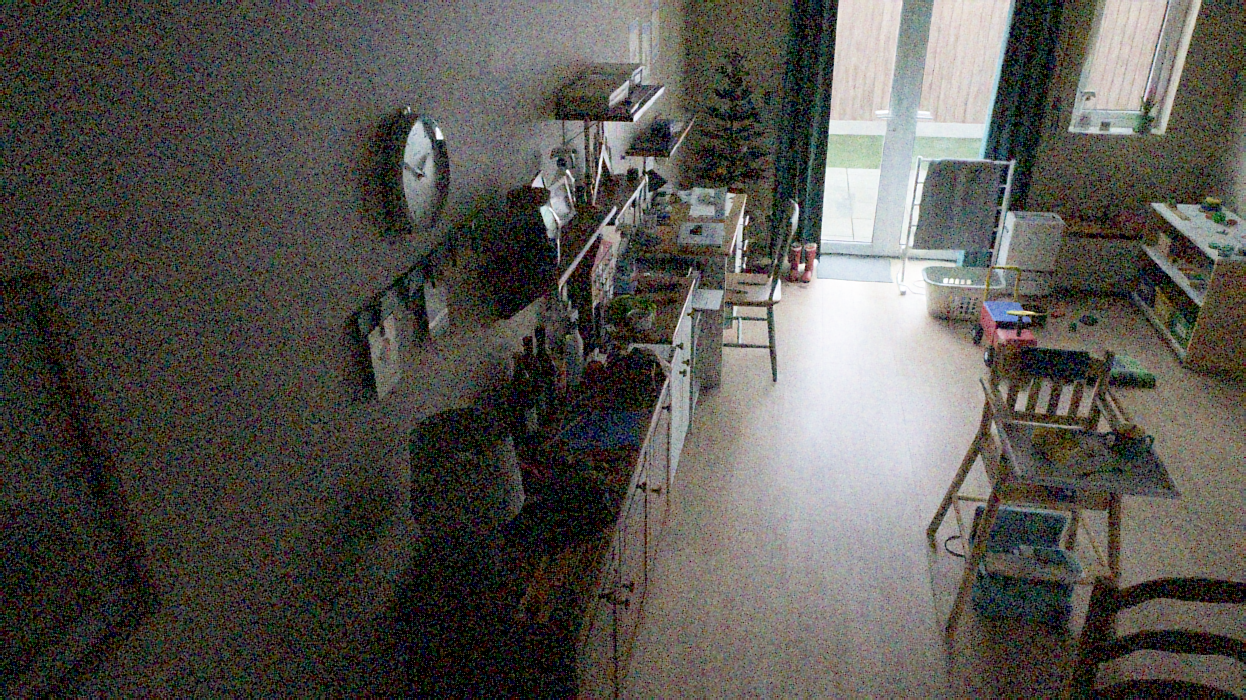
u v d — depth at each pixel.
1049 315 5.029
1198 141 5.106
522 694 1.911
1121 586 2.974
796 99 5.432
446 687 1.959
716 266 4.018
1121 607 1.613
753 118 5.339
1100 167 5.290
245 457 1.299
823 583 3.014
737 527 3.304
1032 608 2.795
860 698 2.563
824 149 5.518
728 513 3.384
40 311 0.899
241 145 1.231
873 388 4.275
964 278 5.125
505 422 1.805
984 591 2.834
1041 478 2.290
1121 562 3.085
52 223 0.929
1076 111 5.327
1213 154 5.110
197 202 1.150
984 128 5.226
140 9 1.026
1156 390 4.206
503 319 2.373
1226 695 1.664
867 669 2.663
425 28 1.784
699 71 5.557
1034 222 5.074
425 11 1.778
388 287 1.709
